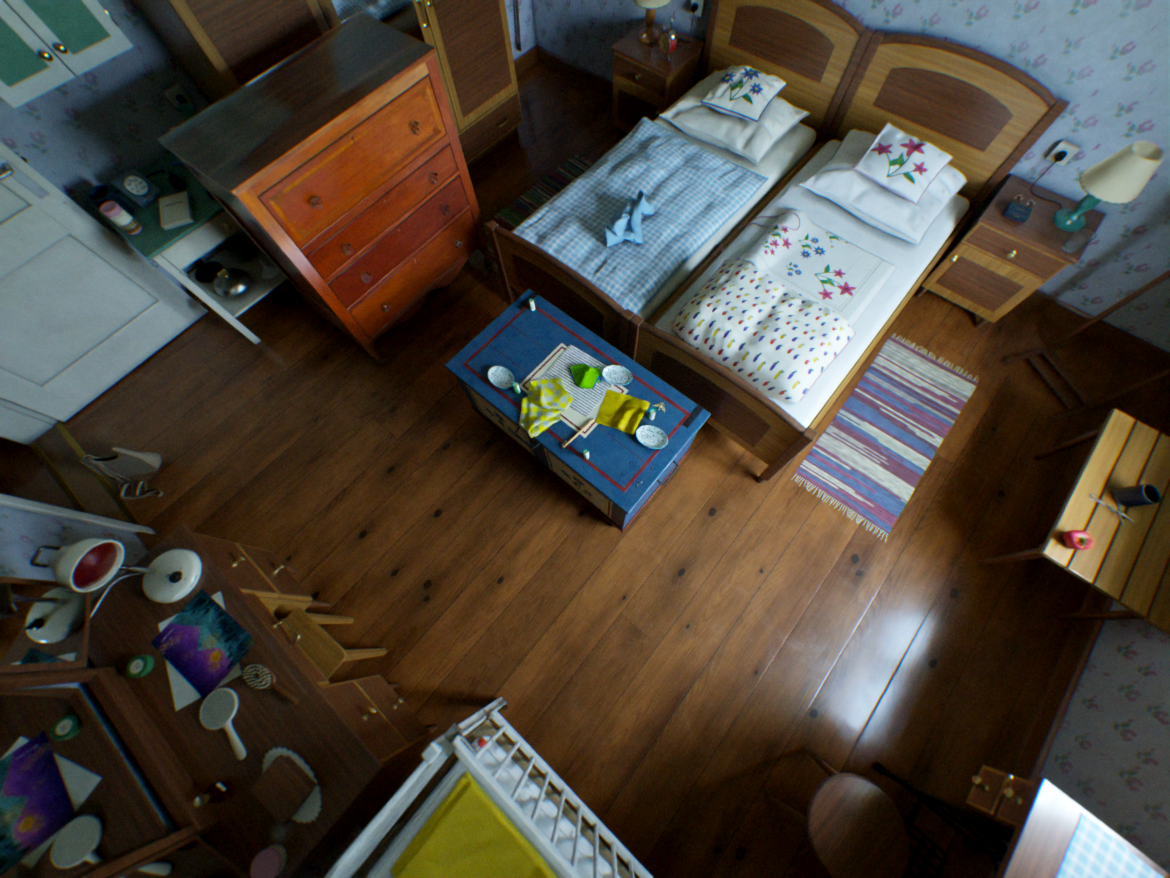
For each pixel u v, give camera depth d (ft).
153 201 7.627
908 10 7.342
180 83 7.715
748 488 7.967
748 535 7.660
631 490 6.156
